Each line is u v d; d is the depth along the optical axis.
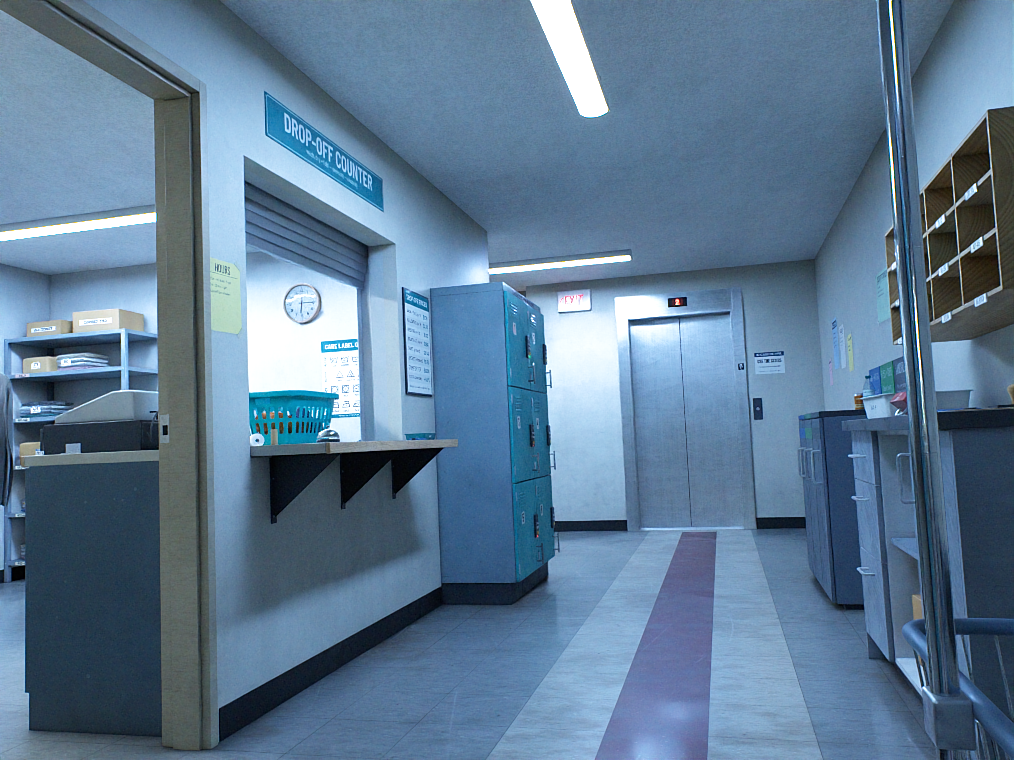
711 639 3.555
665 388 7.952
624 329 7.908
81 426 2.824
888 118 0.691
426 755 2.369
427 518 4.456
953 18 3.051
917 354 0.670
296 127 3.278
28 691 2.770
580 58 3.197
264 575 2.862
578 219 5.803
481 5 2.915
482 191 5.061
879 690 2.779
